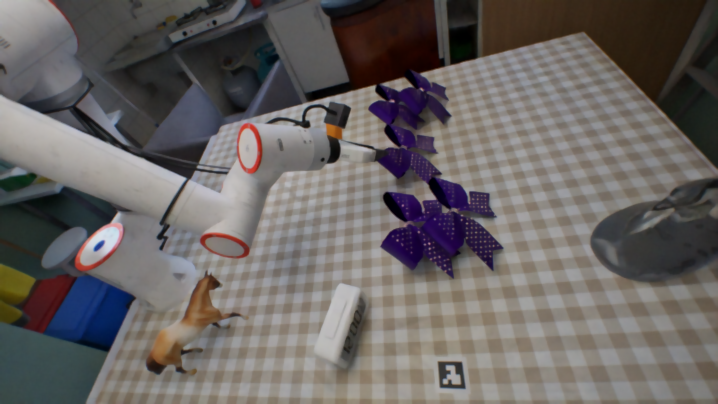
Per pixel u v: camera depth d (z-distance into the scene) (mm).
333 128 573
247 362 613
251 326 660
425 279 604
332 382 542
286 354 599
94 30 2618
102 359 1349
